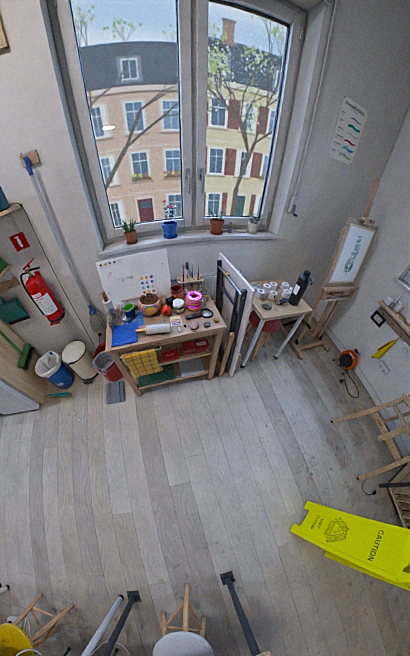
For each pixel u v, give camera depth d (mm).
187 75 375
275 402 1526
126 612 506
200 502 1091
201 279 1194
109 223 991
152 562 831
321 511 830
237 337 1258
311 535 734
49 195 657
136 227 1068
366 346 1471
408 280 946
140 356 1030
